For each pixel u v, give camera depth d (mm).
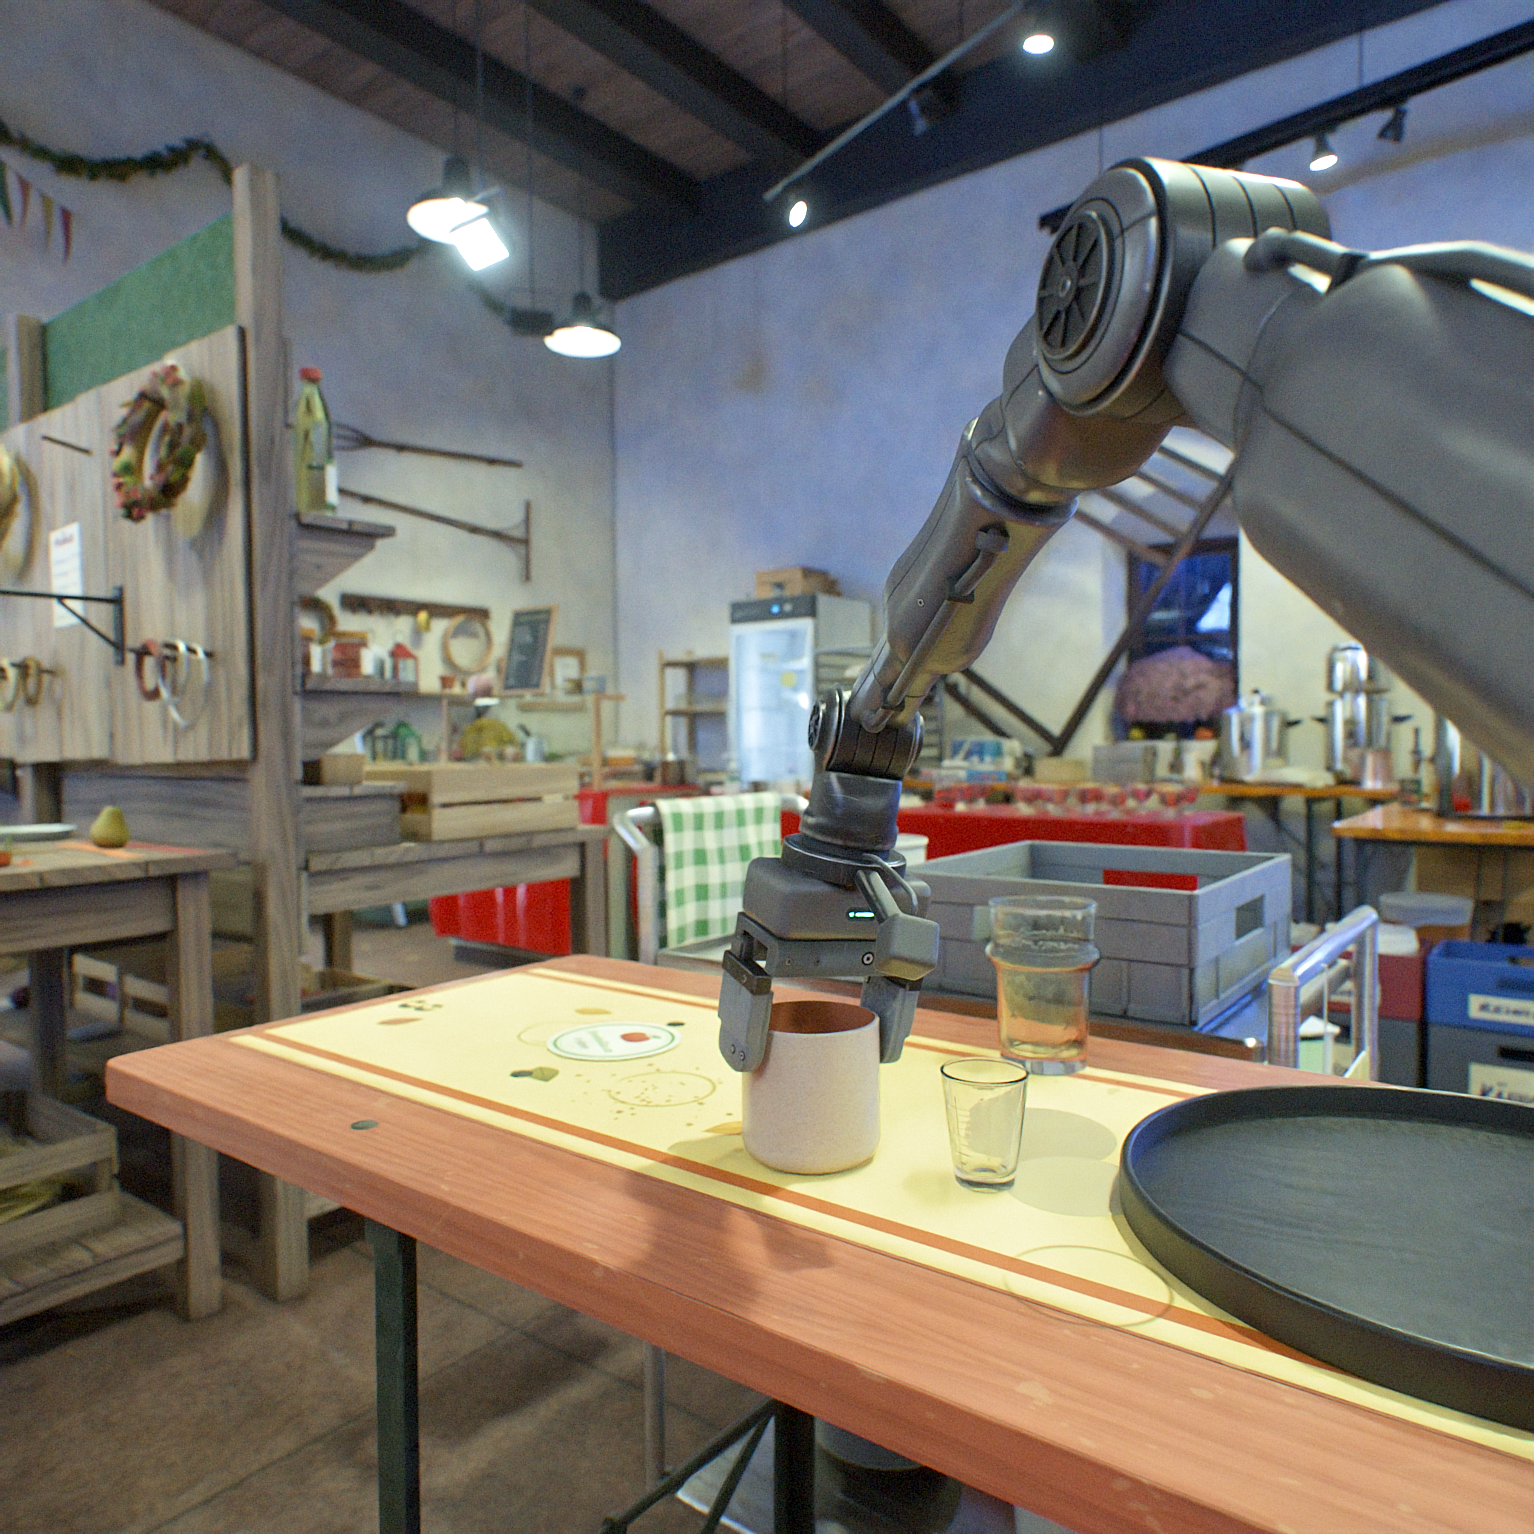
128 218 5291
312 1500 1461
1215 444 5373
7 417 2754
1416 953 2900
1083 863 1303
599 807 4307
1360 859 3192
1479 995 2682
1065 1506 373
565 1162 627
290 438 1975
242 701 1943
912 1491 1264
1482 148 4691
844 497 6691
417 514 6574
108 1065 826
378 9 5263
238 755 1958
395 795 2227
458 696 6829
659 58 5497
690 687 7430
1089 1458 367
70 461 2354
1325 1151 614
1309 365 240
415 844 2223
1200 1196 556
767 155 6426
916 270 6356
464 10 5429
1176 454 5341
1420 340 217
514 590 7169
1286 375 248
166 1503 1458
